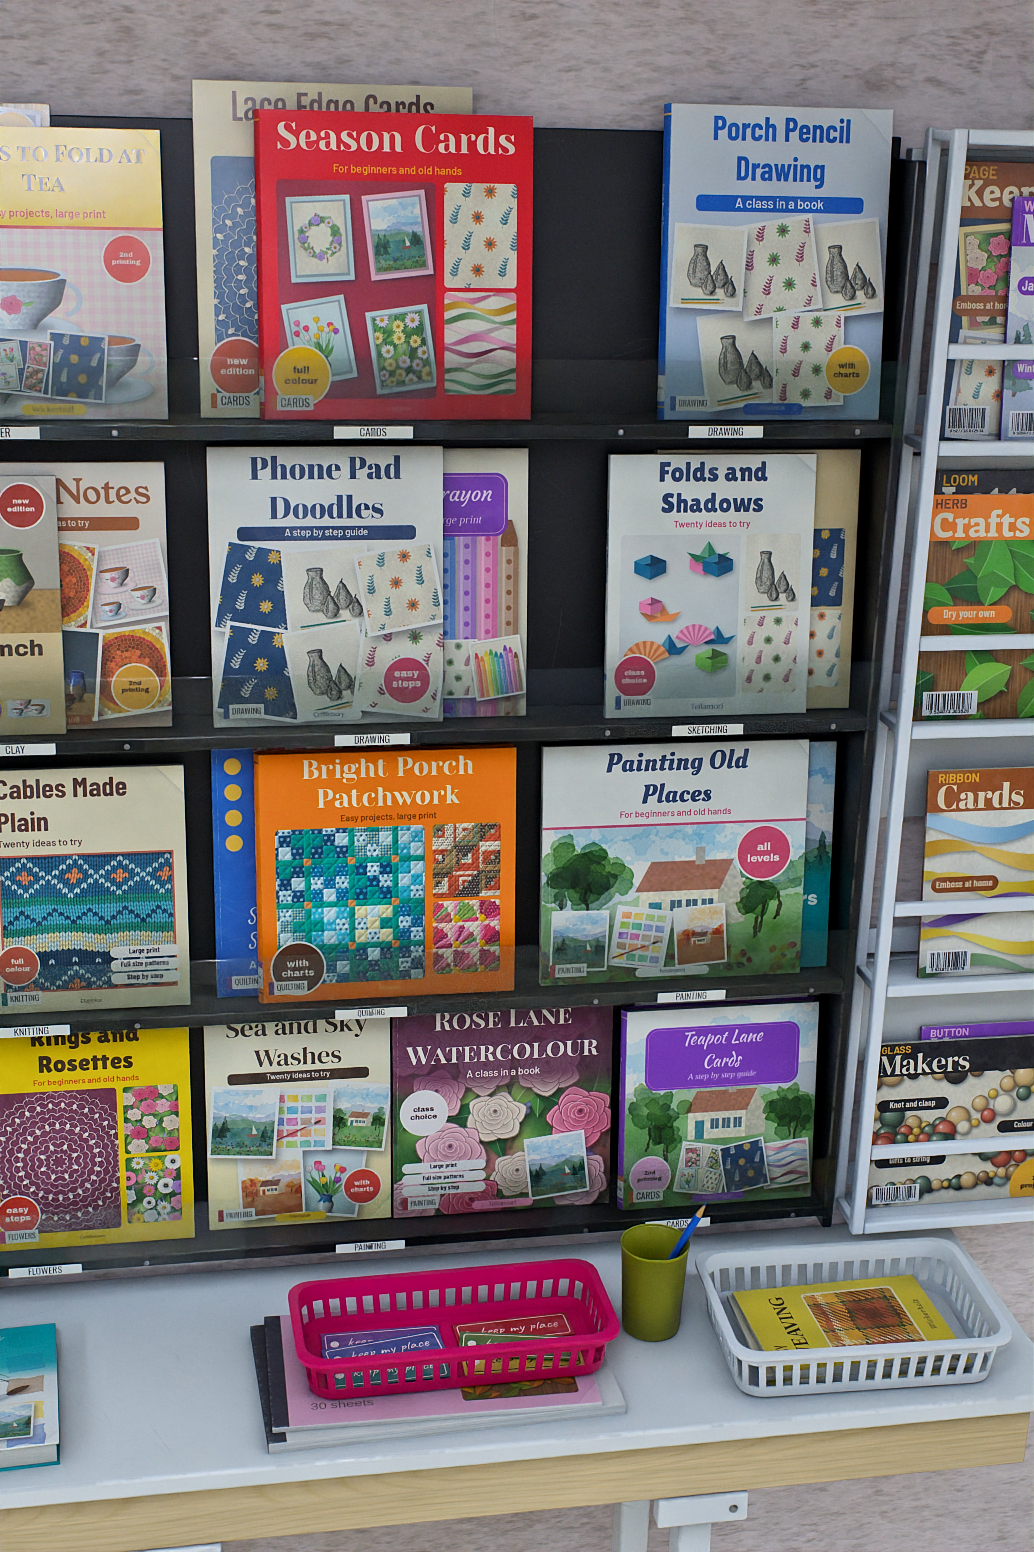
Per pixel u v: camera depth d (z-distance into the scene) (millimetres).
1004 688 2110
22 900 2002
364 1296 2187
